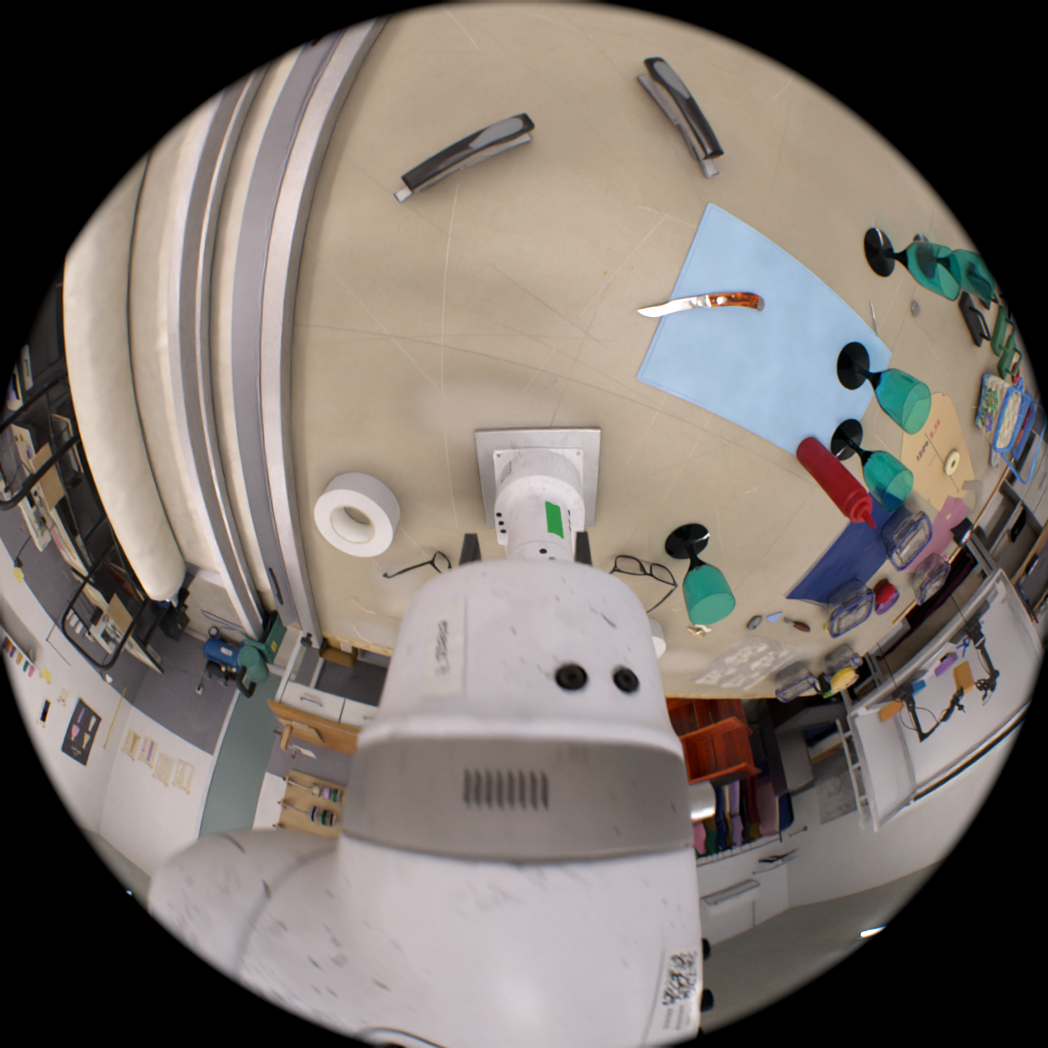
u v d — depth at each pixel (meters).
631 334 0.434
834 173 0.196
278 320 0.380
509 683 0.072
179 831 1.393
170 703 2.238
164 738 1.957
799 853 2.358
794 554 0.678
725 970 0.998
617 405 0.502
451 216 0.337
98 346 0.262
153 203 0.192
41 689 0.690
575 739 0.053
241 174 0.230
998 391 0.243
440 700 0.071
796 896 1.924
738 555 0.682
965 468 0.461
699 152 0.230
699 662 0.956
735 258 0.341
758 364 0.436
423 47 0.138
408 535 0.672
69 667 1.113
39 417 0.626
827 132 0.143
